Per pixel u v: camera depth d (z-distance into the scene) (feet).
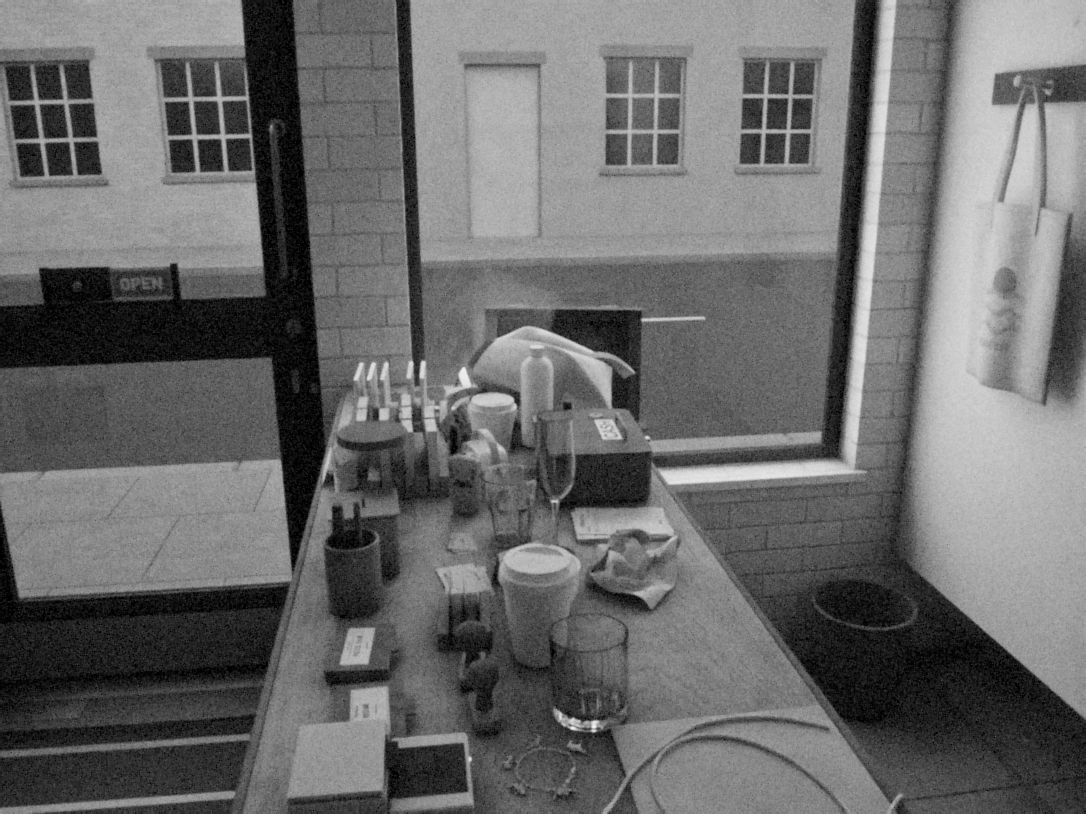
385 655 3.432
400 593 4.013
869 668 7.563
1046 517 6.335
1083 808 6.692
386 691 3.205
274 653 3.544
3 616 8.107
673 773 2.837
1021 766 7.174
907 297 7.795
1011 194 6.553
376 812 2.478
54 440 7.786
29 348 7.487
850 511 8.314
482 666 3.048
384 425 4.677
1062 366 6.107
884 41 7.286
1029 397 6.224
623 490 4.930
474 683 3.038
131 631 8.306
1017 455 6.631
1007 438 6.740
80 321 7.482
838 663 7.671
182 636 8.387
